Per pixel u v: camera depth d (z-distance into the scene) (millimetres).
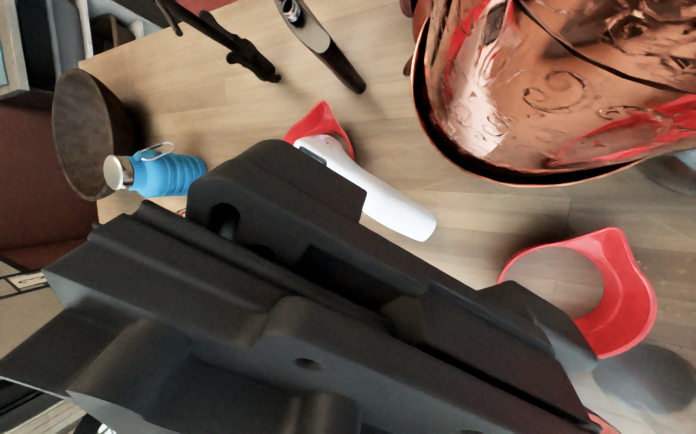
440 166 254
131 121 441
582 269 215
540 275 229
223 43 243
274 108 333
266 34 323
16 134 1342
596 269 211
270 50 324
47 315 759
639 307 181
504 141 53
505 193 232
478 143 65
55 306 810
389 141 273
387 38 259
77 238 1608
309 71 303
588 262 213
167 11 183
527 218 227
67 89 454
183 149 427
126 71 469
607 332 197
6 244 1344
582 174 84
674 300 193
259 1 321
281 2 201
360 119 283
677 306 193
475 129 58
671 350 198
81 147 506
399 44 255
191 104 403
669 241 190
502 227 237
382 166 280
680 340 195
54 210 1501
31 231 1423
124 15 1436
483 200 241
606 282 207
